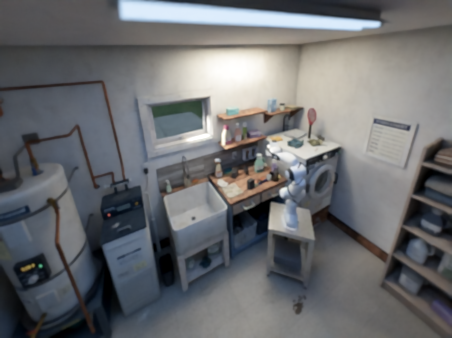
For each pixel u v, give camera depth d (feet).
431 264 5.469
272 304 6.019
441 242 4.923
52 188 4.318
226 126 7.394
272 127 9.299
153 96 6.248
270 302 6.071
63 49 4.953
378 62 6.202
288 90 9.157
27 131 5.040
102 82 5.402
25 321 4.780
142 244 5.466
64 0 1.743
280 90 8.913
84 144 5.616
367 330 5.345
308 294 6.226
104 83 5.437
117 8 1.317
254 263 7.261
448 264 5.041
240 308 5.962
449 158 4.490
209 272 7.030
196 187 7.630
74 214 4.974
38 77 4.867
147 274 5.823
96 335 5.339
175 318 5.806
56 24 2.636
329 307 5.876
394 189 6.411
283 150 7.700
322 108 8.314
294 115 9.824
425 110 5.401
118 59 5.579
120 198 5.919
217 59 7.033
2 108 4.705
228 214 6.889
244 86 7.905
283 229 6.071
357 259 7.214
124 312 5.803
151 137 6.633
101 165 6.109
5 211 3.723
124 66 5.696
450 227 5.326
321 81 8.136
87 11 2.113
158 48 6.004
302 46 8.685
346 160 7.743
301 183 5.392
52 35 3.444
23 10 1.966
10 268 4.103
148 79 6.102
